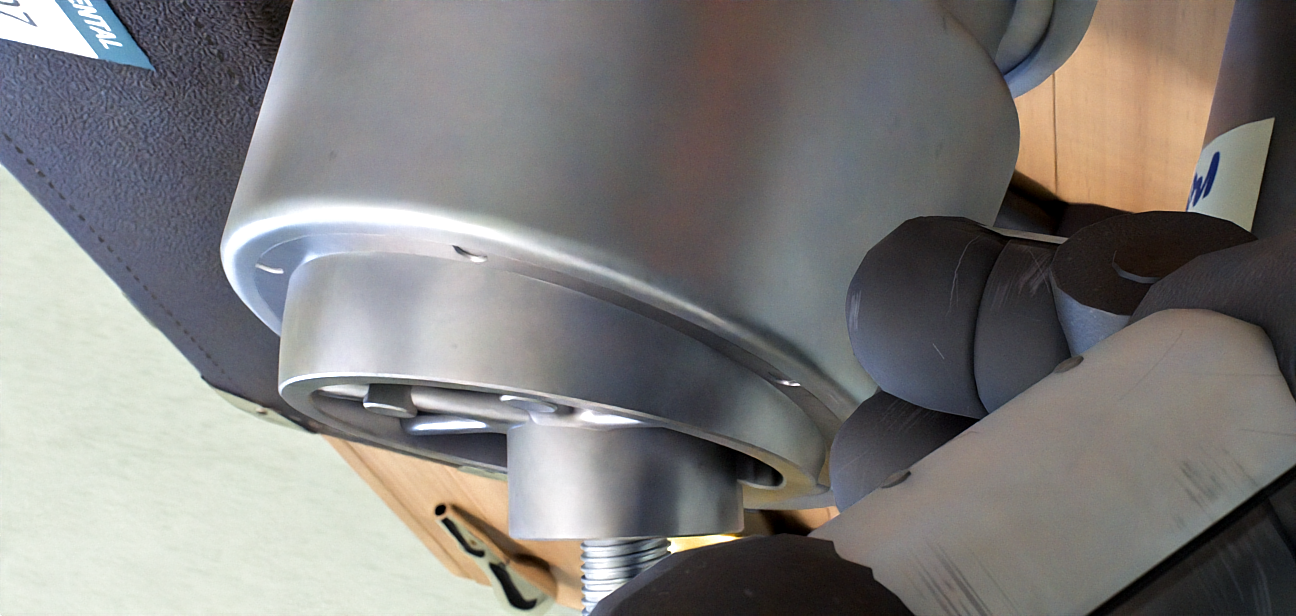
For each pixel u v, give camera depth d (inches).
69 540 46.27
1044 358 7.99
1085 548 5.01
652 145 9.60
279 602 44.90
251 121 16.36
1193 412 5.22
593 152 9.56
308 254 10.44
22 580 46.04
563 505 10.81
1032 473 5.13
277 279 10.96
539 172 9.54
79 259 49.23
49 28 15.79
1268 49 13.08
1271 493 5.14
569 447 10.82
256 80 15.58
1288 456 5.18
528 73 9.70
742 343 9.74
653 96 9.66
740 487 11.23
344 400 11.51
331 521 45.49
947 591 4.94
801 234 9.79
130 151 17.80
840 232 9.92
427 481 35.30
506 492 34.41
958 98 10.48
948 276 8.24
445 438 12.08
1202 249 7.99
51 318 48.68
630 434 10.77
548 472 10.87
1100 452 5.16
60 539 46.31
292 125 10.30
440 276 9.87
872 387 10.15
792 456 10.38
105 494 46.60
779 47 9.85
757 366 9.98
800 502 11.85
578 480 10.79
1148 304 6.13
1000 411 5.50
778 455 10.27
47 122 17.74
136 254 20.43
